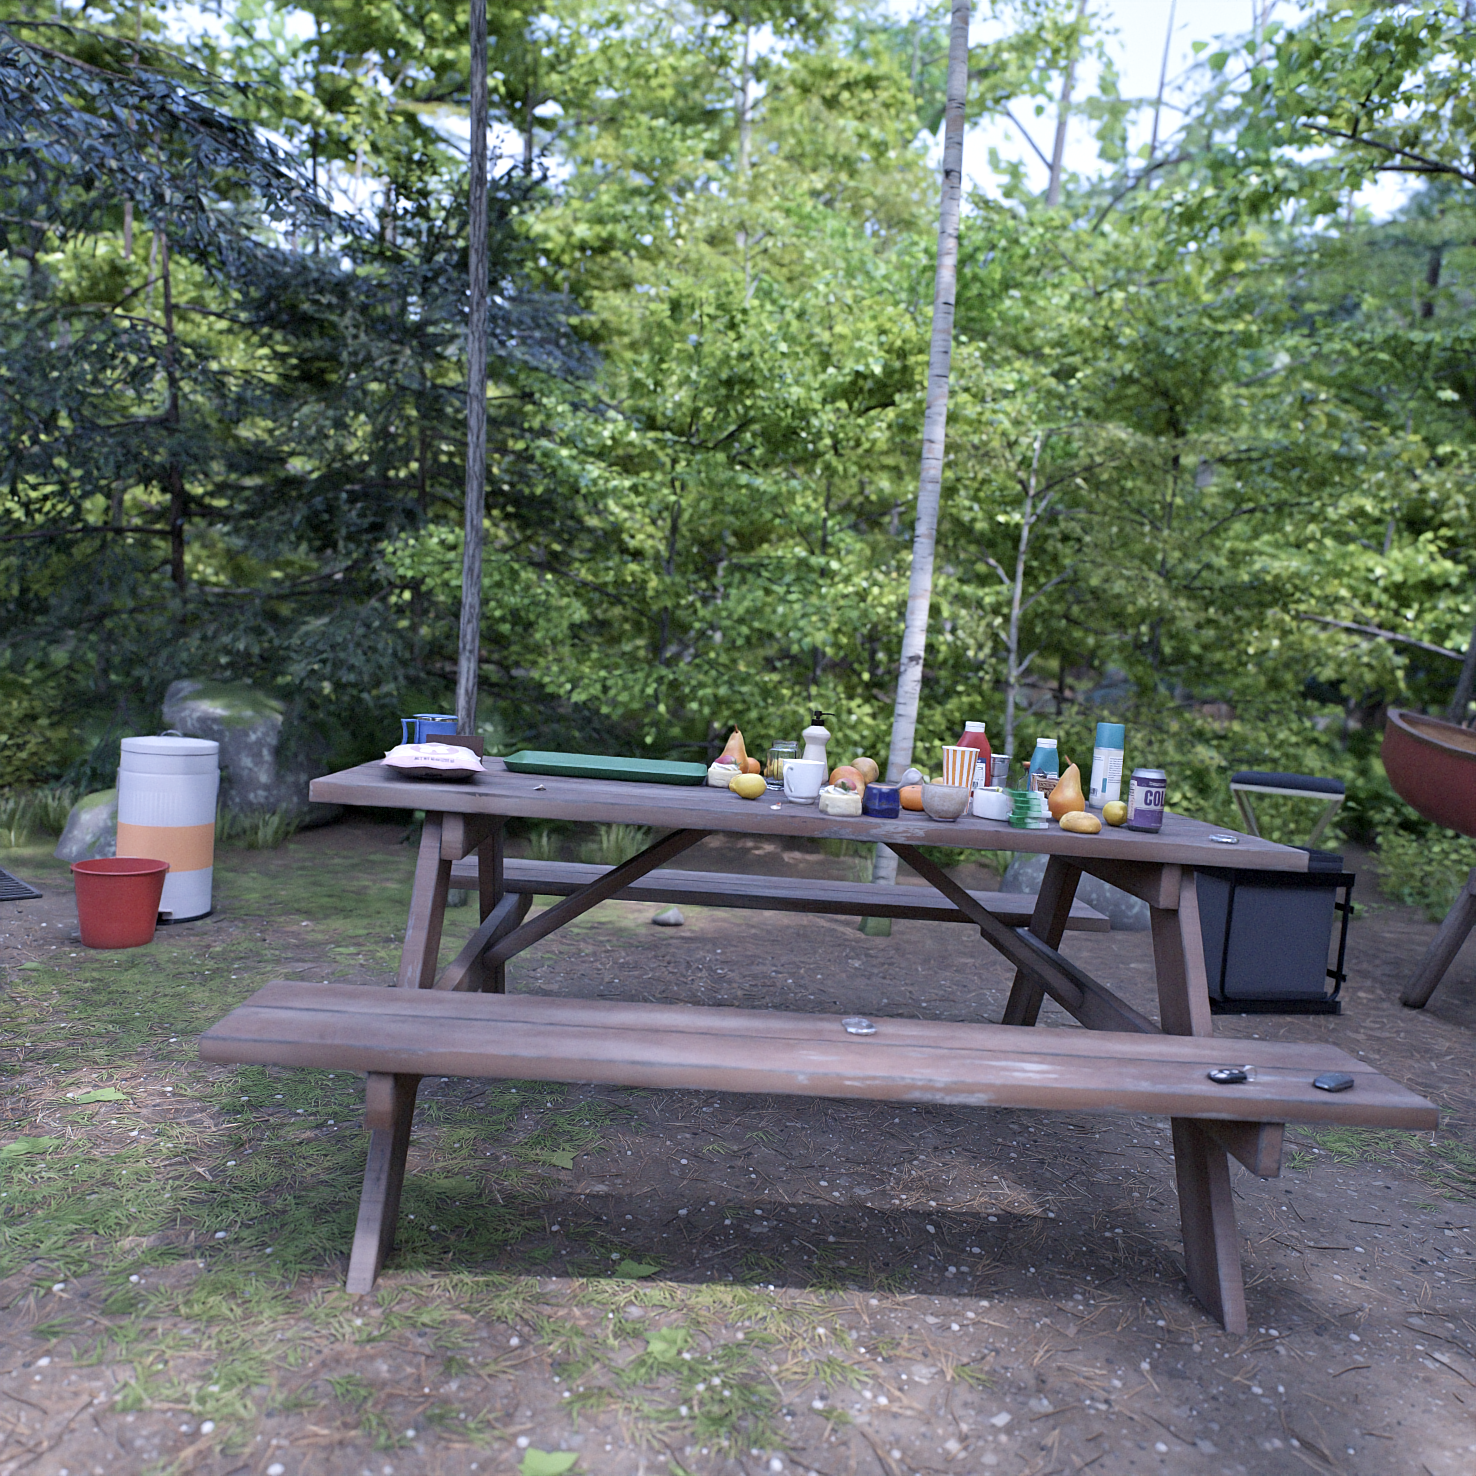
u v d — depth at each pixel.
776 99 35.072
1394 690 9.154
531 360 5.708
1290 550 11.848
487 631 5.859
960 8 4.083
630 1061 1.572
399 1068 1.554
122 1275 1.680
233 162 4.234
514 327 6.174
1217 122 15.497
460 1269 1.766
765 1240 1.940
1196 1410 1.558
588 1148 2.250
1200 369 7.471
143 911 3.414
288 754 5.467
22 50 4.051
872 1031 1.773
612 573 5.823
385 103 6.911
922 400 5.934
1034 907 2.975
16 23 4.469
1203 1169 1.876
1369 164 6.260
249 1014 1.637
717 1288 1.771
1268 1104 1.628
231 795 5.456
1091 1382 1.604
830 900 2.855
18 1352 1.485
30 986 2.970
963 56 4.095
